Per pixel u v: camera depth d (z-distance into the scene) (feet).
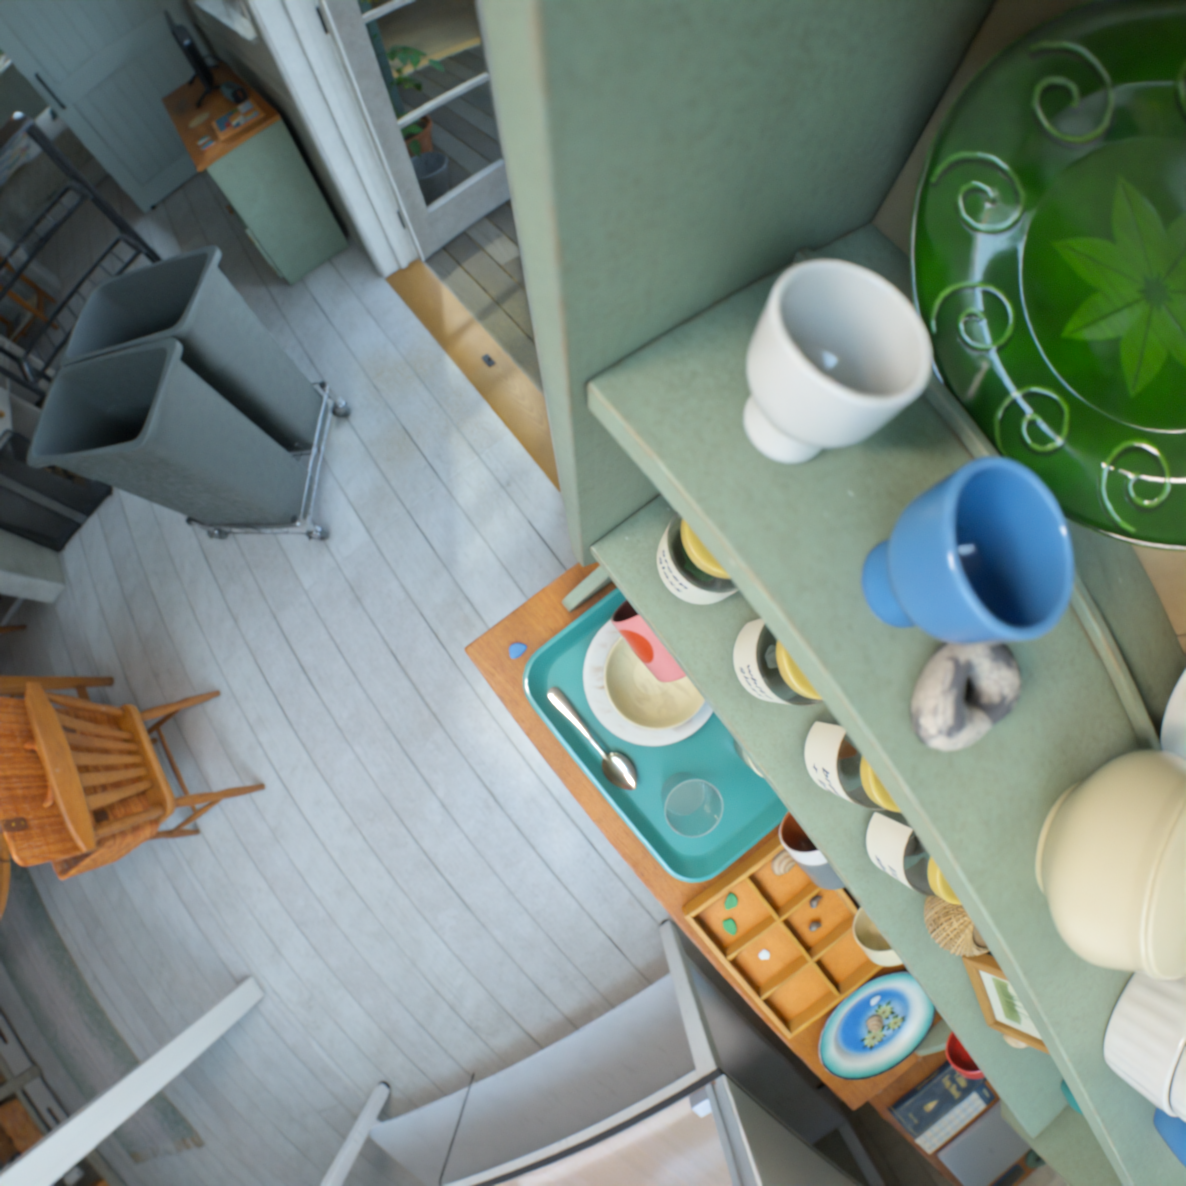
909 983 2.015
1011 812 0.509
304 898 4.769
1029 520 0.401
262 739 5.081
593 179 0.323
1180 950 0.252
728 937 2.146
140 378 3.110
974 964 1.139
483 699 5.146
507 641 2.425
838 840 1.297
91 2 2.820
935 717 0.480
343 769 5.027
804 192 0.493
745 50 0.259
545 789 4.985
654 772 2.306
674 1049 3.784
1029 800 0.510
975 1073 1.310
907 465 0.588
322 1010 4.511
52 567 5.280
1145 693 0.526
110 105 4.453
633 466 1.066
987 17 0.277
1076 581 0.532
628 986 4.593
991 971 1.067
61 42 2.990
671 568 1.229
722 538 0.575
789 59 0.282
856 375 0.508
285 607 5.331
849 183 0.523
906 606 0.443
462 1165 3.490
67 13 2.705
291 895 4.772
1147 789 0.353
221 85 3.808
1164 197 0.249
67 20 2.789
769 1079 3.675
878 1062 1.930
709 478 0.586
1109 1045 0.401
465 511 5.482
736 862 2.229
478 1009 4.550
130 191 6.088
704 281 0.563
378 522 5.479
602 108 0.263
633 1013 3.869
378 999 4.558
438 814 4.946
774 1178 1.511
